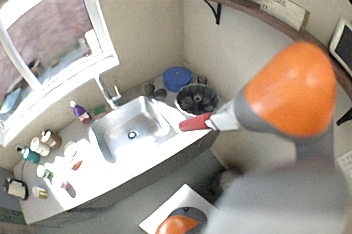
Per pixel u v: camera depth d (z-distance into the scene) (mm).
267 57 514
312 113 104
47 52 2760
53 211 606
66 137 895
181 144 842
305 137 133
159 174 1242
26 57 2314
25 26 1626
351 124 220
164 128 1020
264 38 465
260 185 73
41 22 1944
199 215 612
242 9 302
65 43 2977
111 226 1277
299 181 54
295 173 62
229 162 1437
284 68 122
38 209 588
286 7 208
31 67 2474
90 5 531
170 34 889
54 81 775
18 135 659
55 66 3041
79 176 752
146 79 1115
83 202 669
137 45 831
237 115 252
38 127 771
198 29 787
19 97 1895
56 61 2974
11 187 484
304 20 192
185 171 1616
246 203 70
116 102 1008
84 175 757
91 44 1736
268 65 159
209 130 877
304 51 99
